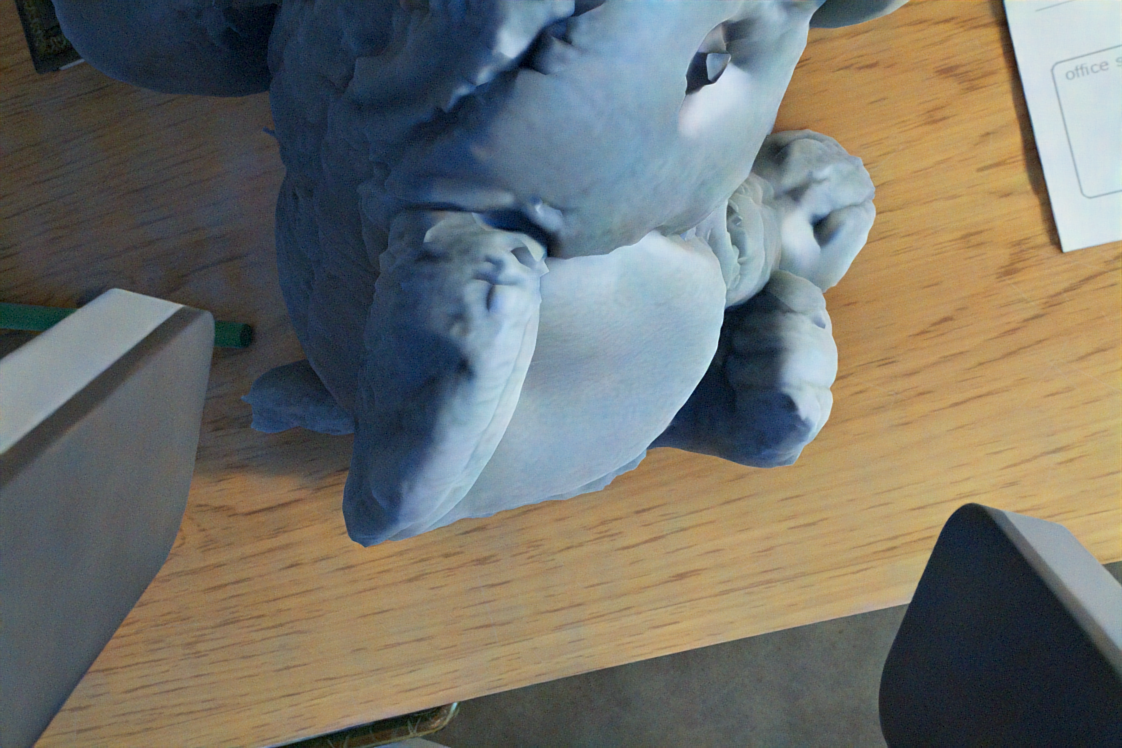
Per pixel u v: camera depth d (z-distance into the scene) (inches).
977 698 3.15
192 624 16.01
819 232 13.31
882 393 14.27
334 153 7.99
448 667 15.16
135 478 2.92
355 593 15.54
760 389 12.24
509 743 45.02
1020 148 14.20
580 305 8.48
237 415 16.16
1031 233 14.08
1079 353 13.84
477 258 7.58
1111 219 13.86
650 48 7.00
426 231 7.56
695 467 14.69
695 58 7.44
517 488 10.15
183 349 3.07
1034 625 2.96
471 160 7.21
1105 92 14.01
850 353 14.40
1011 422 13.92
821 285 13.55
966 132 14.35
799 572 14.29
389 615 15.40
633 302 8.83
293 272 11.39
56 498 2.38
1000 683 3.05
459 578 15.24
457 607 15.21
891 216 14.45
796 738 42.71
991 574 3.23
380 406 8.07
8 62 17.46
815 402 12.17
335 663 15.51
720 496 14.59
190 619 16.02
